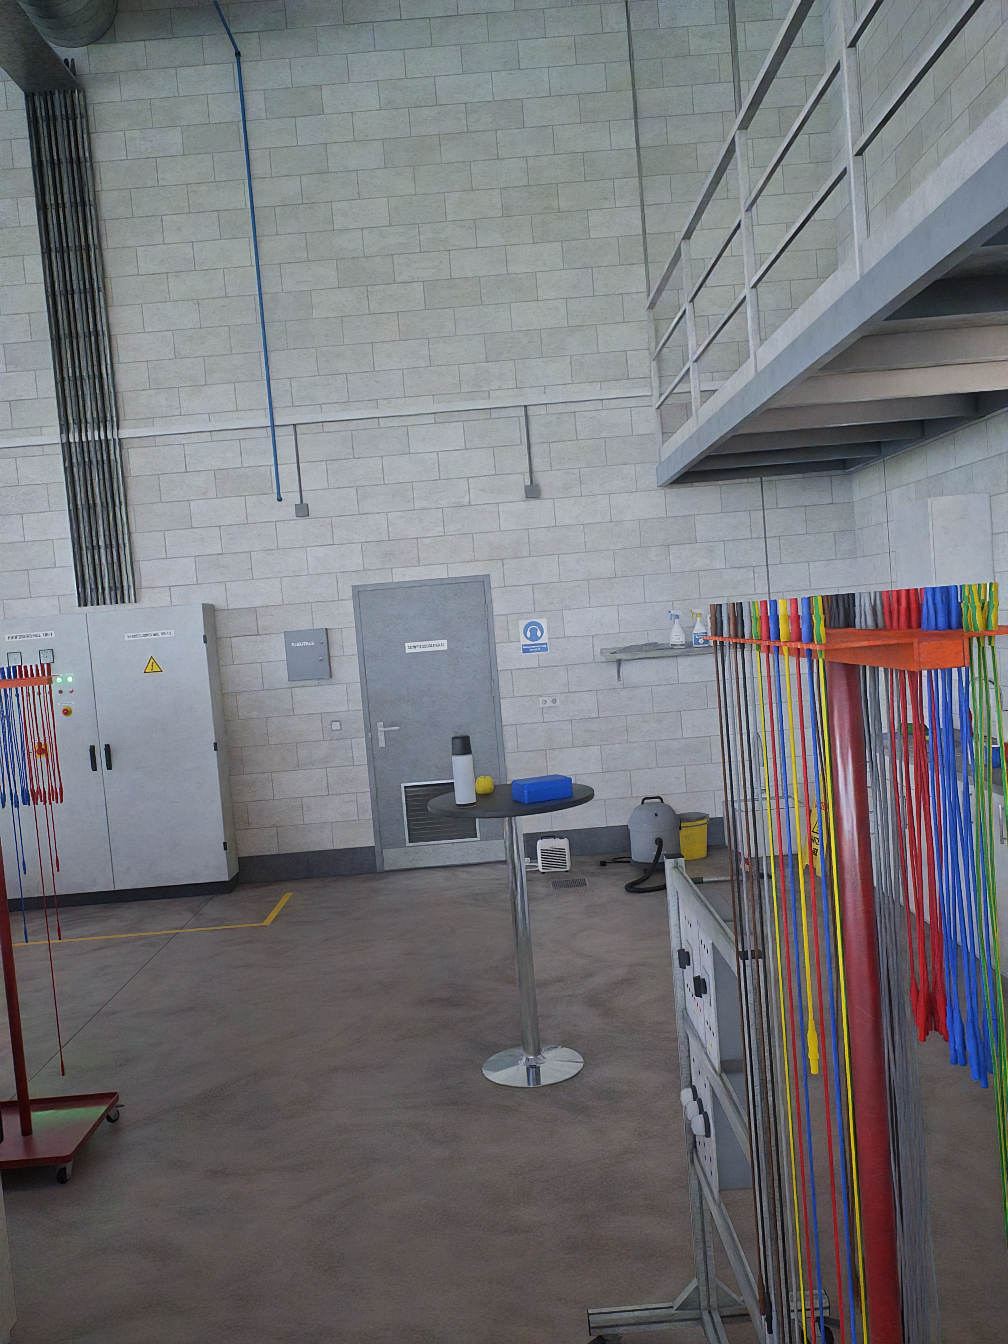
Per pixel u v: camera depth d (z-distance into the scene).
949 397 5.708
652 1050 4.404
